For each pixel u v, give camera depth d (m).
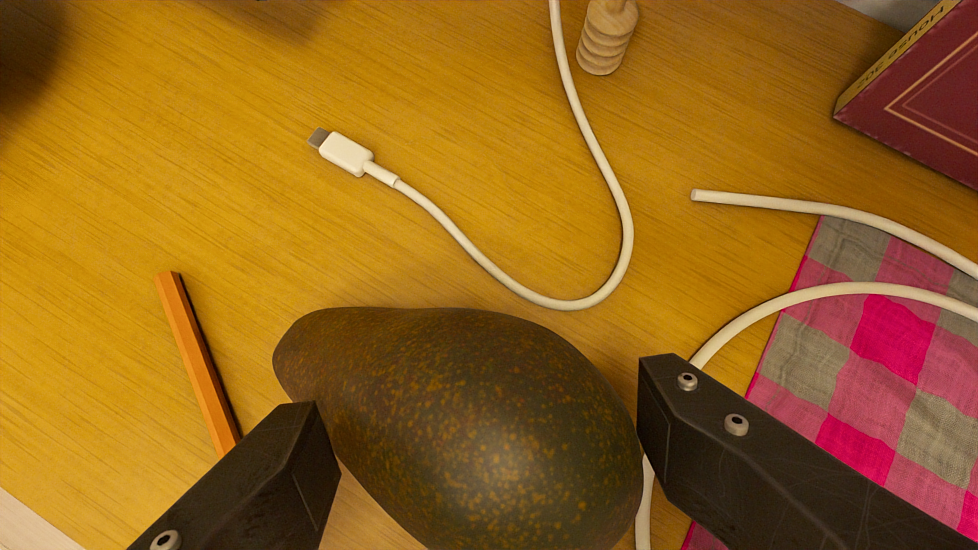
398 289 0.164
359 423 0.099
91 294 0.161
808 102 0.190
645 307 0.165
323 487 0.102
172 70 0.185
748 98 0.190
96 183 0.171
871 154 0.184
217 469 0.087
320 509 0.099
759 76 0.192
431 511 0.088
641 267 0.169
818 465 0.074
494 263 0.168
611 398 0.102
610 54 0.177
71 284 0.161
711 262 0.171
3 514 0.845
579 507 0.085
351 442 0.101
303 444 0.095
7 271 0.162
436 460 0.087
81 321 0.158
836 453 0.153
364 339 0.115
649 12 0.199
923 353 0.163
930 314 0.167
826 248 0.172
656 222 0.174
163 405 0.152
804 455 0.076
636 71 0.191
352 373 0.106
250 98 0.182
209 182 0.173
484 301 0.164
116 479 0.146
